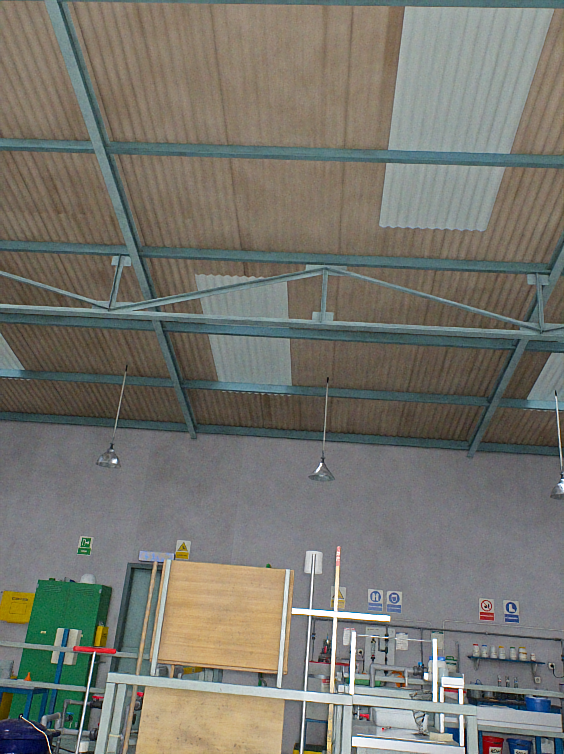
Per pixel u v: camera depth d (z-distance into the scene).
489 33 4.604
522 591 8.868
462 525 9.241
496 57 4.745
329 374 8.483
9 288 7.561
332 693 2.890
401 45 4.747
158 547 9.331
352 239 6.412
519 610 8.778
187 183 5.994
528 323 6.151
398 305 7.189
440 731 3.390
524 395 8.500
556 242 6.198
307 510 9.429
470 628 8.722
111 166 5.773
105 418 10.091
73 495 9.682
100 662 8.545
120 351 8.487
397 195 5.896
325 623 8.834
